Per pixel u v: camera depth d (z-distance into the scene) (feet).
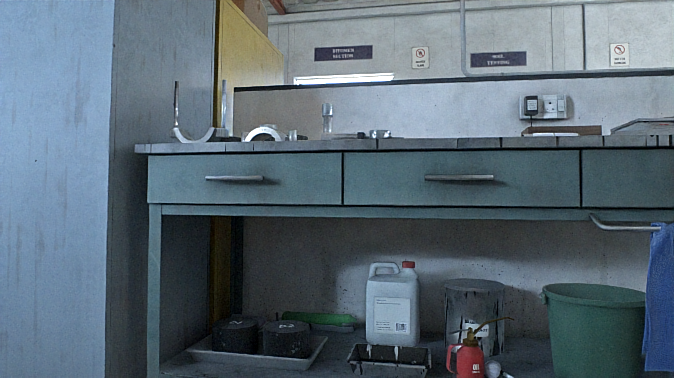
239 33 6.826
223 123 4.416
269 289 6.074
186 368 4.216
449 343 4.825
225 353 4.291
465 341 4.006
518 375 4.104
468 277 5.575
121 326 4.151
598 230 5.301
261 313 6.083
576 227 5.351
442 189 3.596
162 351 4.812
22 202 4.154
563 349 3.896
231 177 3.800
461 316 4.704
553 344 4.046
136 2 4.353
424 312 5.663
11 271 4.152
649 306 3.041
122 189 4.175
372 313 5.025
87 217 4.006
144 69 4.497
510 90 5.560
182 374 4.069
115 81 4.063
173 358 4.480
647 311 3.036
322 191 3.788
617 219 3.396
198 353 4.377
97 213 3.987
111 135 4.017
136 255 4.381
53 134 4.113
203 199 3.998
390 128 5.835
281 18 17.165
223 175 3.969
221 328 4.475
